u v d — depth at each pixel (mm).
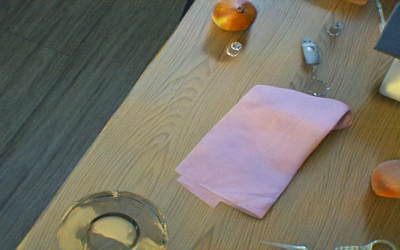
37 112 1592
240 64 667
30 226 1487
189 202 604
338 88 673
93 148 610
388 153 654
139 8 1745
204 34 673
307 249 600
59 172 1544
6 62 1629
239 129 629
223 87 654
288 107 633
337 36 697
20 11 1688
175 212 598
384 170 608
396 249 613
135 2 1750
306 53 674
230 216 605
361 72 685
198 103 643
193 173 609
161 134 625
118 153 611
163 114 633
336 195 628
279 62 674
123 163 608
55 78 1633
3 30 1661
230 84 656
